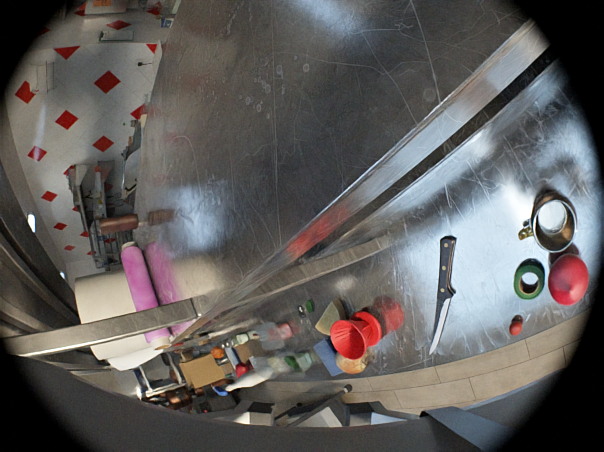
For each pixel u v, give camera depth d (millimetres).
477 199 440
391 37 95
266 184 182
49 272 655
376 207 487
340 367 712
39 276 562
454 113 97
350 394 2038
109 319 297
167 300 533
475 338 457
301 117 147
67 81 1628
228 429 52
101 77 1834
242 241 220
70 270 4236
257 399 3625
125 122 2472
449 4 70
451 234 494
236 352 1460
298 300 920
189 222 318
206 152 252
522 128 341
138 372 3817
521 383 923
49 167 2288
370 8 98
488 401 51
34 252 524
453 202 482
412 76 94
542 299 338
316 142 142
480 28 65
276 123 165
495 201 411
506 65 72
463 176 456
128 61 1861
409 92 96
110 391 59
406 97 98
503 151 382
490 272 431
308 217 156
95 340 272
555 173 304
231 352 1477
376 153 115
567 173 284
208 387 3676
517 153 360
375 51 103
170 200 376
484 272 441
